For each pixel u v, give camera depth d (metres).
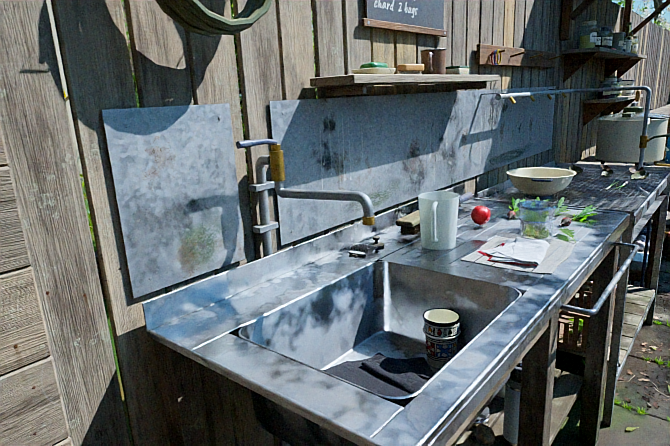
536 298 0.997
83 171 0.854
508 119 2.305
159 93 0.937
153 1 0.905
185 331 0.930
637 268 2.846
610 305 1.654
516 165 2.495
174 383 0.926
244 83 1.090
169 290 1.015
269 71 1.141
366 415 0.659
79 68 0.821
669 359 2.333
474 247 1.341
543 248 1.237
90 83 0.838
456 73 1.637
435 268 1.201
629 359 2.349
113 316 0.925
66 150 0.821
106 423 0.940
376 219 1.497
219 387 1.149
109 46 0.854
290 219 1.249
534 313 0.931
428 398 0.688
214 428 1.153
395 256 1.305
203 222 1.043
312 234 1.338
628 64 3.913
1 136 0.670
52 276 0.830
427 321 1.092
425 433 0.613
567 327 2.046
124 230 0.909
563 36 2.726
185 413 0.952
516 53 2.226
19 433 0.736
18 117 0.761
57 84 0.798
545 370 1.112
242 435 1.230
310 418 0.670
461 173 1.988
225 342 0.880
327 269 1.227
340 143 1.365
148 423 1.013
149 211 0.943
